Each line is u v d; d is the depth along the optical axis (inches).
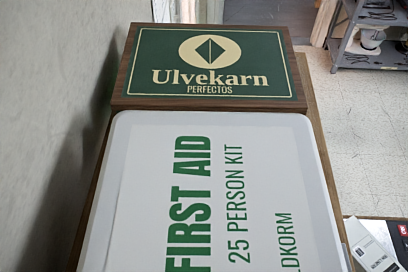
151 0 27.94
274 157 10.95
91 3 14.49
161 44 16.60
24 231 9.91
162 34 17.11
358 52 110.98
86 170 14.73
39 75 10.40
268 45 16.85
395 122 98.53
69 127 12.77
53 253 11.87
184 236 9.19
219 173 10.49
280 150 11.13
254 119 11.96
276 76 15.42
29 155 10.01
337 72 111.60
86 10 13.96
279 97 14.57
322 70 111.97
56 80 11.54
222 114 12.06
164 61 15.80
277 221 9.56
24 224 9.90
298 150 11.17
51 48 11.09
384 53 112.47
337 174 86.55
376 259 29.31
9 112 8.93
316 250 9.08
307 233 9.37
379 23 96.58
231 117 11.98
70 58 12.60
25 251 10.01
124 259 8.75
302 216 9.68
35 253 10.61
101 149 14.95
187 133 11.44
